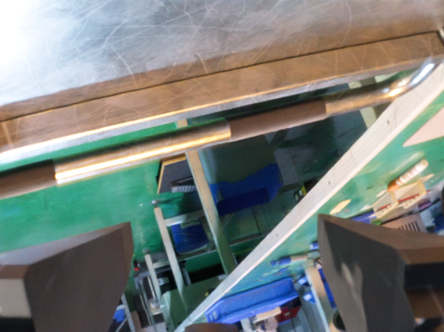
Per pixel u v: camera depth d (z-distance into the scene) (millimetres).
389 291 132
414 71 579
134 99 444
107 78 417
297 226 1288
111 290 177
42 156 2548
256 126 564
